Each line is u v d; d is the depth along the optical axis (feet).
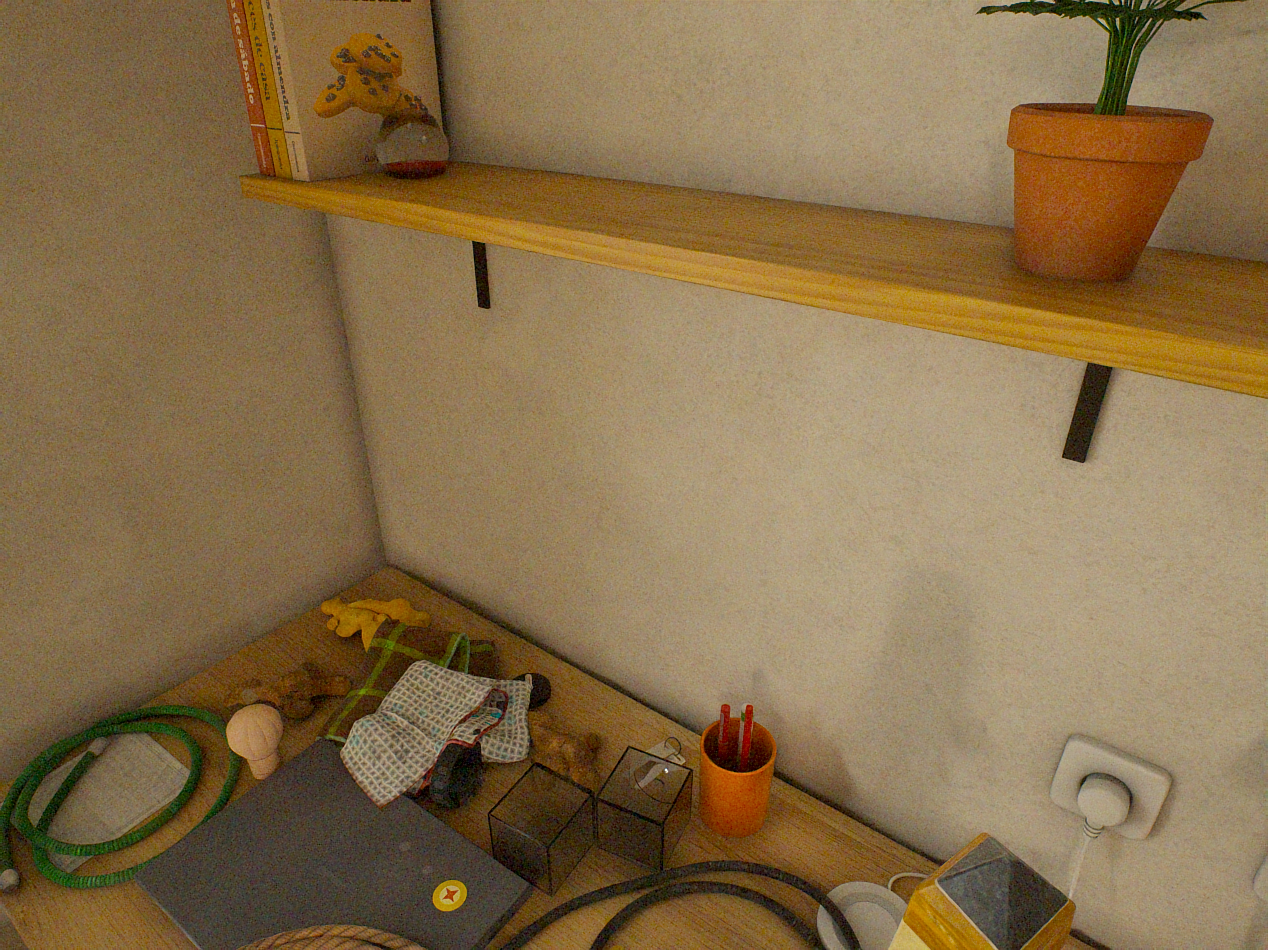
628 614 3.312
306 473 3.840
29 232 2.676
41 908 2.580
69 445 2.969
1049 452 2.037
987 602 2.303
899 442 2.281
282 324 3.519
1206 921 2.257
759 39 2.082
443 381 3.471
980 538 2.241
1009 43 1.750
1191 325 1.250
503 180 2.499
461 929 2.455
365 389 3.875
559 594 3.550
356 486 4.102
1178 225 1.689
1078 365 1.917
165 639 3.500
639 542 3.104
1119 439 1.923
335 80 2.461
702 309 2.516
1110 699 2.186
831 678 2.774
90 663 3.263
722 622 2.995
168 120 2.918
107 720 3.260
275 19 2.292
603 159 2.525
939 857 2.785
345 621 3.743
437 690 3.243
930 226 1.895
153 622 3.434
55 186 2.697
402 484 4.001
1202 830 2.164
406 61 2.635
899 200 2.025
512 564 3.683
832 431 2.400
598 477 3.104
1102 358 1.288
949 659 2.454
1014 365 2.008
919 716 2.606
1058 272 1.478
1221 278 1.500
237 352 3.392
